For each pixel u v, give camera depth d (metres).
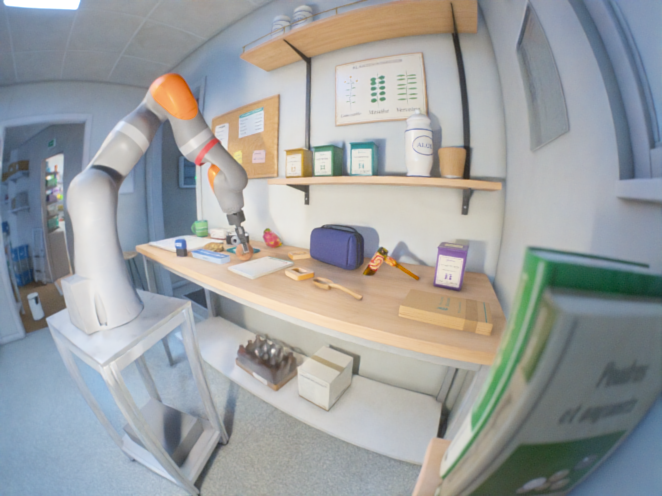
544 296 0.086
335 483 0.677
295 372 1.128
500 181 0.705
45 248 2.082
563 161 0.265
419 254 0.918
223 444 0.832
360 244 0.828
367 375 1.138
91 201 0.420
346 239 0.814
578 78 0.142
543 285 0.096
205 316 2.092
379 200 0.970
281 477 0.701
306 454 0.836
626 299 0.052
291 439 0.921
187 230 2.801
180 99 0.580
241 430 0.945
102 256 0.476
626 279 0.056
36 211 1.945
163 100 0.559
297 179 0.944
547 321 0.076
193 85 1.515
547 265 0.094
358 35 0.783
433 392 0.956
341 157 0.943
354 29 0.742
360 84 0.900
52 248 2.281
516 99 0.477
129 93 1.783
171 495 0.471
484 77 0.644
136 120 0.517
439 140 0.798
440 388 0.898
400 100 0.832
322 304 0.583
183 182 2.562
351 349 1.164
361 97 0.911
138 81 1.748
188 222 2.801
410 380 1.013
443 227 0.851
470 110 0.709
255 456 0.801
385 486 0.637
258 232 1.362
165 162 2.393
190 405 1.048
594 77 0.099
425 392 0.978
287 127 1.142
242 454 0.801
